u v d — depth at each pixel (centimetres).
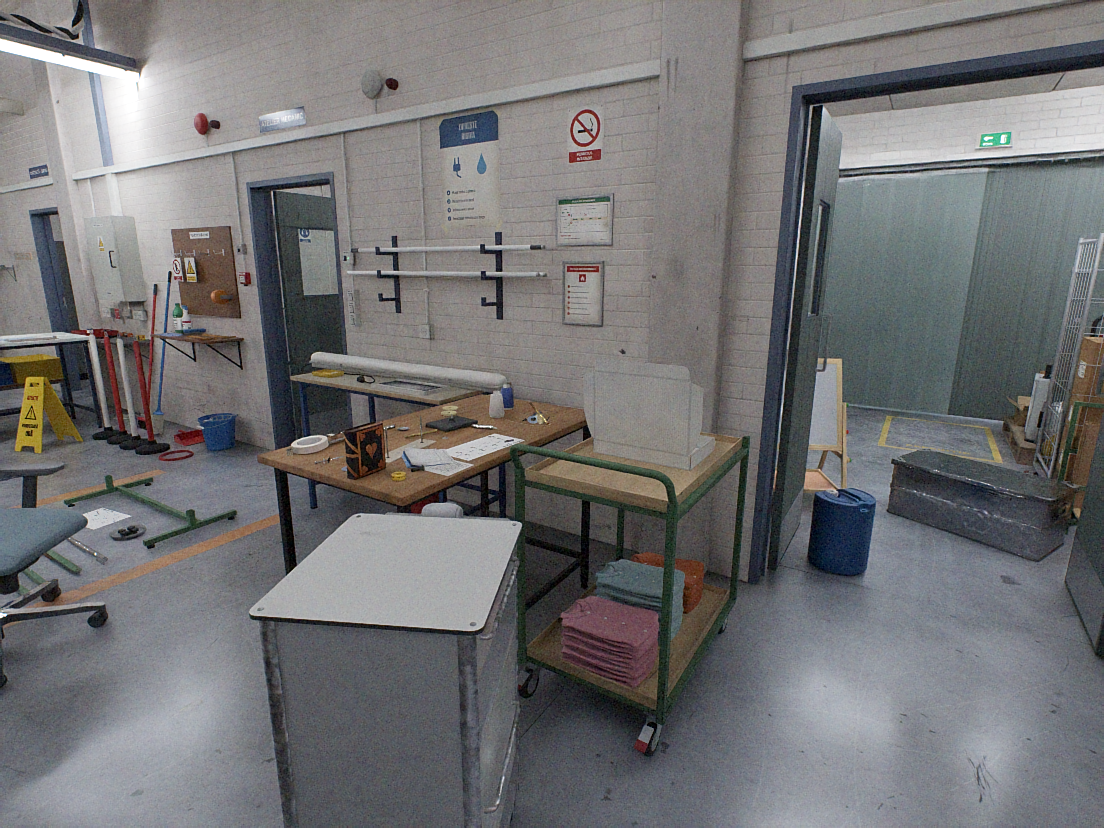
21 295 720.2
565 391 319.5
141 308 561.0
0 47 415.2
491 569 120.6
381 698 107.1
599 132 280.2
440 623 102.2
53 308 684.6
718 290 255.9
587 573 276.8
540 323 319.7
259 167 423.8
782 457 280.5
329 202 487.8
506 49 298.6
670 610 169.1
